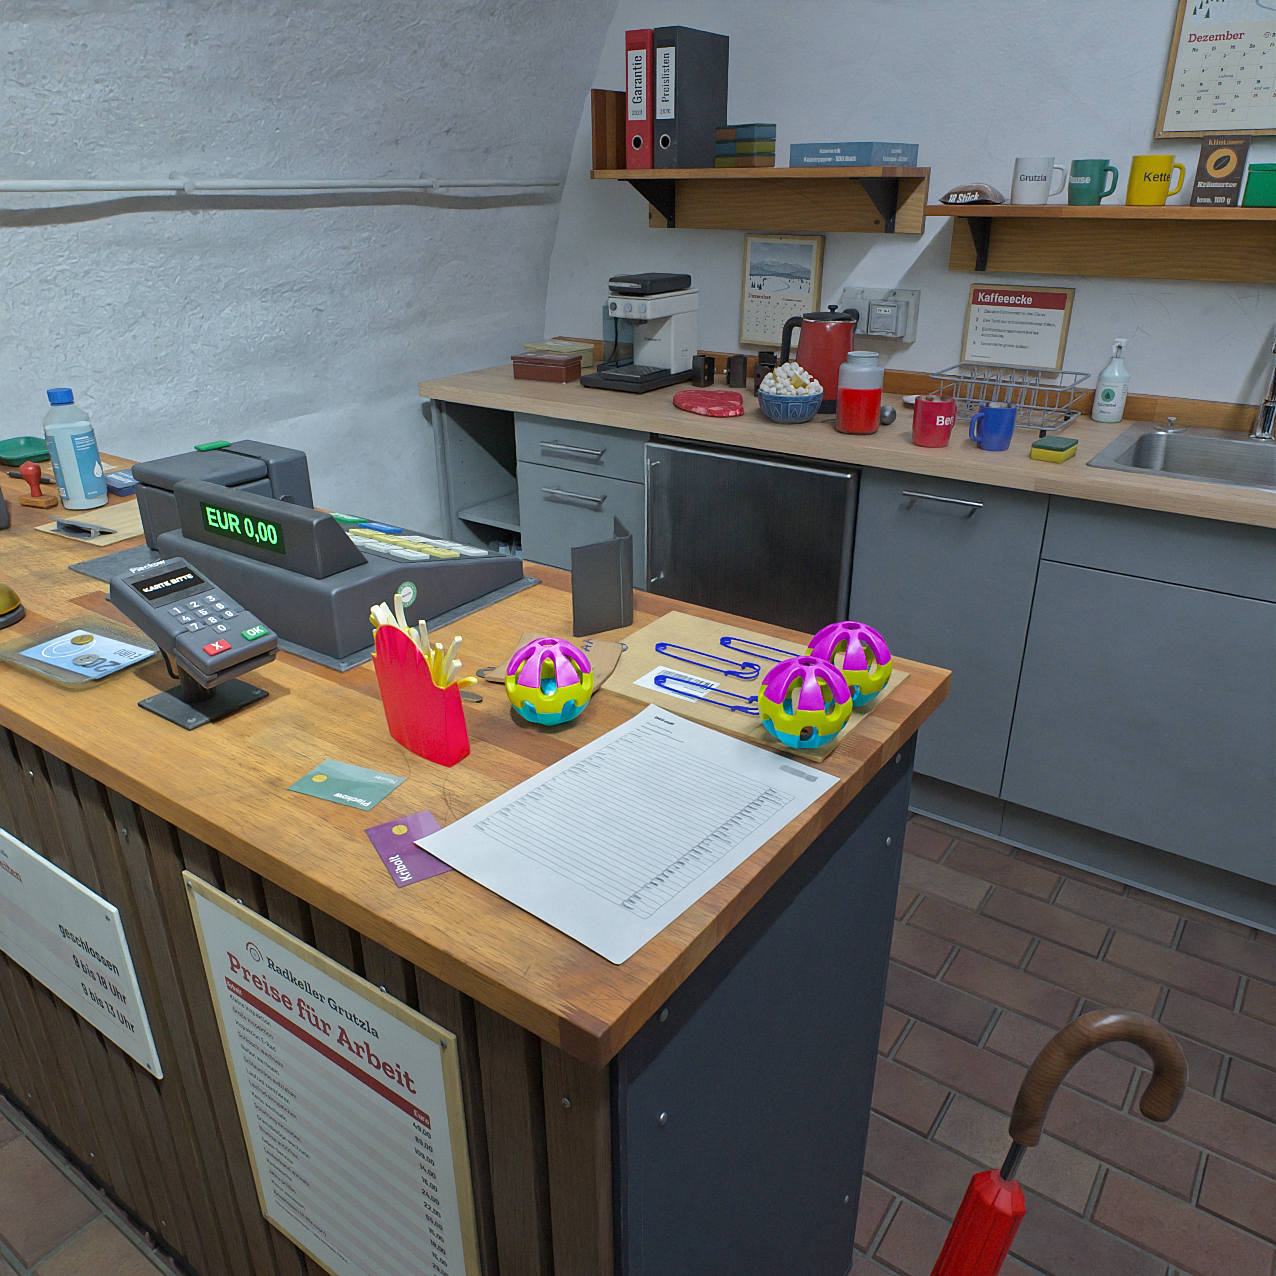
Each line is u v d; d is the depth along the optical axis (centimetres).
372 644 112.3
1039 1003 191.9
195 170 213.4
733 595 246.7
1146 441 223.5
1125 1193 155.8
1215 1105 170.5
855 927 107.3
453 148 266.3
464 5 240.8
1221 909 213.8
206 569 118.6
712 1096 84.9
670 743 93.2
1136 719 204.0
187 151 210.3
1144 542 191.7
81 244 204.4
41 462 188.8
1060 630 206.8
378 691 103.2
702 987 77.7
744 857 77.5
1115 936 208.7
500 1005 66.6
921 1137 165.9
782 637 114.9
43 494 163.2
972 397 254.8
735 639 112.1
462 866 76.4
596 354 317.7
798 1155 110.1
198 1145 118.0
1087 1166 160.1
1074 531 198.5
